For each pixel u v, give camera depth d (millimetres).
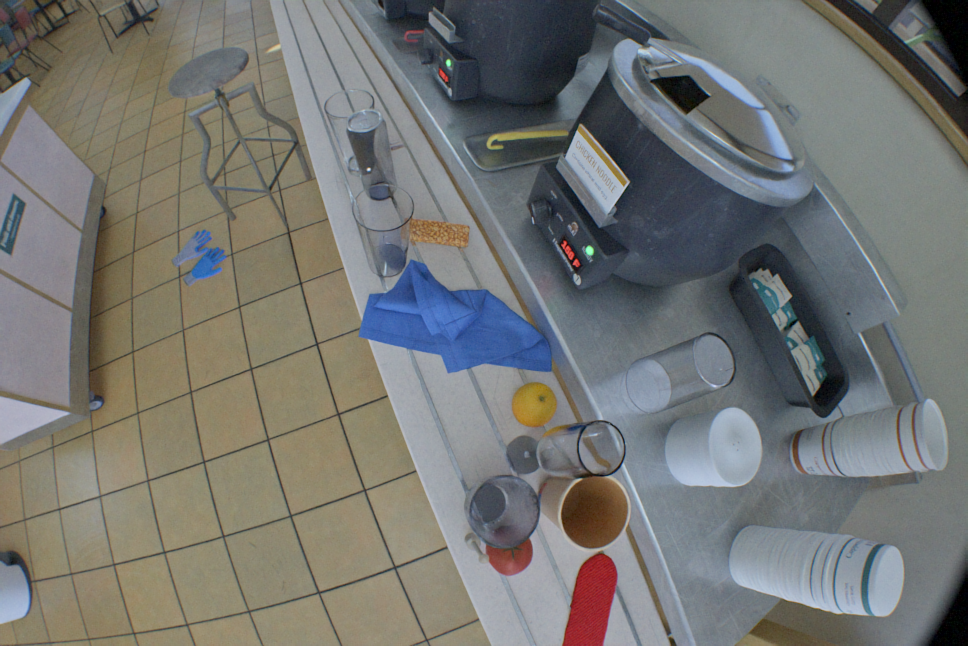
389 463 1250
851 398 435
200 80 925
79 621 870
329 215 625
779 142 266
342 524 1159
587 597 410
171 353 1350
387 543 1144
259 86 2059
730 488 414
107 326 1374
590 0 449
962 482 239
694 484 405
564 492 348
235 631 971
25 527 976
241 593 1031
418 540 1153
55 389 941
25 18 1960
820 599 225
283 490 1190
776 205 277
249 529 1125
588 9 464
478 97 685
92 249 1351
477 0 473
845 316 405
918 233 284
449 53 571
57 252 1097
